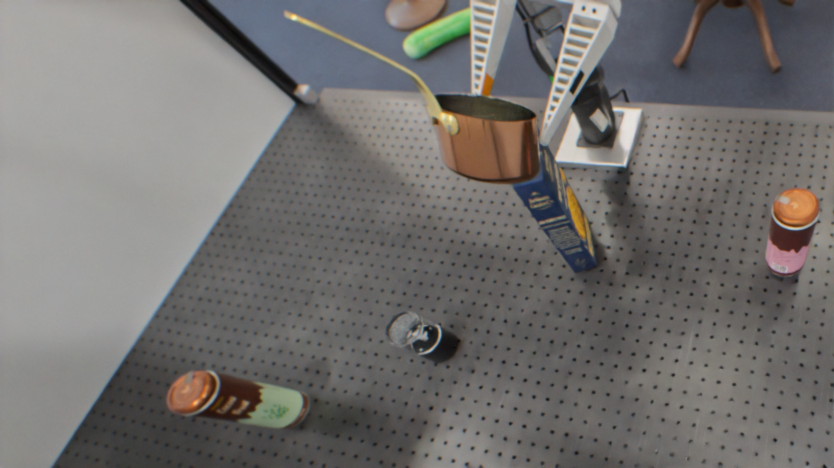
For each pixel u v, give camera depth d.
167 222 0.774
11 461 0.649
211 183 0.825
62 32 0.634
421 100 0.903
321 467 0.634
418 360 0.679
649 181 0.753
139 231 0.742
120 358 0.743
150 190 0.747
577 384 0.634
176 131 0.767
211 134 0.814
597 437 0.603
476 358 0.669
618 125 0.777
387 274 0.747
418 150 0.847
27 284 0.638
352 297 0.738
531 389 0.640
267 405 0.611
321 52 2.392
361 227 0.792
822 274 0.652
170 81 0.750
